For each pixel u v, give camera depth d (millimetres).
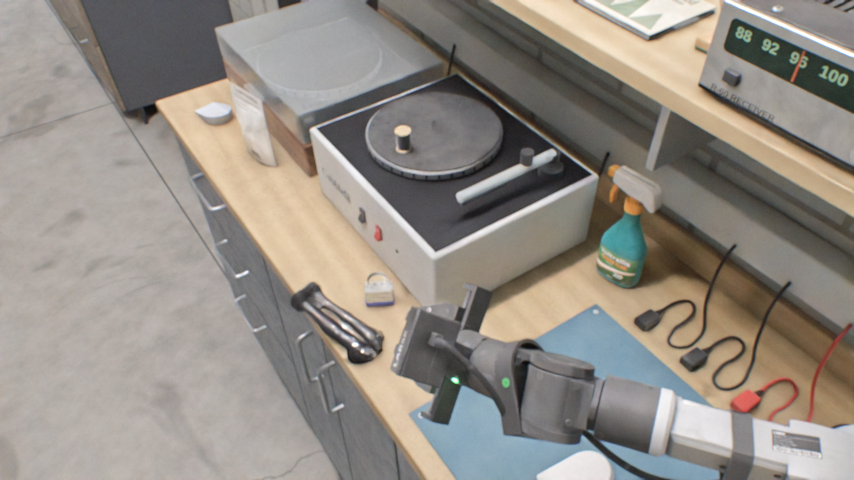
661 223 1284
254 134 1465
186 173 2951
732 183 1126
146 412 2132
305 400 1844
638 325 1171
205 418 2112
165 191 2870
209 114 1646
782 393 1084
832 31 665
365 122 1337
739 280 1184
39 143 3116
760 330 1092
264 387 2184
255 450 2032
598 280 1256
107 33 2878
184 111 1664
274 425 2088
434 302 1160
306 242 1342
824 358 1022
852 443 545
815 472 531
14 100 3360
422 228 1124
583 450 1017
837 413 1058
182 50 3095
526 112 1531
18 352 2305
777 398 1077
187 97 1706
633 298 1224
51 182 2923
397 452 1155
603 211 1386
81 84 3454
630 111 1261
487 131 1271
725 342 1153
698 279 1252
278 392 2170
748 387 1092
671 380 1100
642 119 1244
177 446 2049
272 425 2088
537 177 1209
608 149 1272
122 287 2498
